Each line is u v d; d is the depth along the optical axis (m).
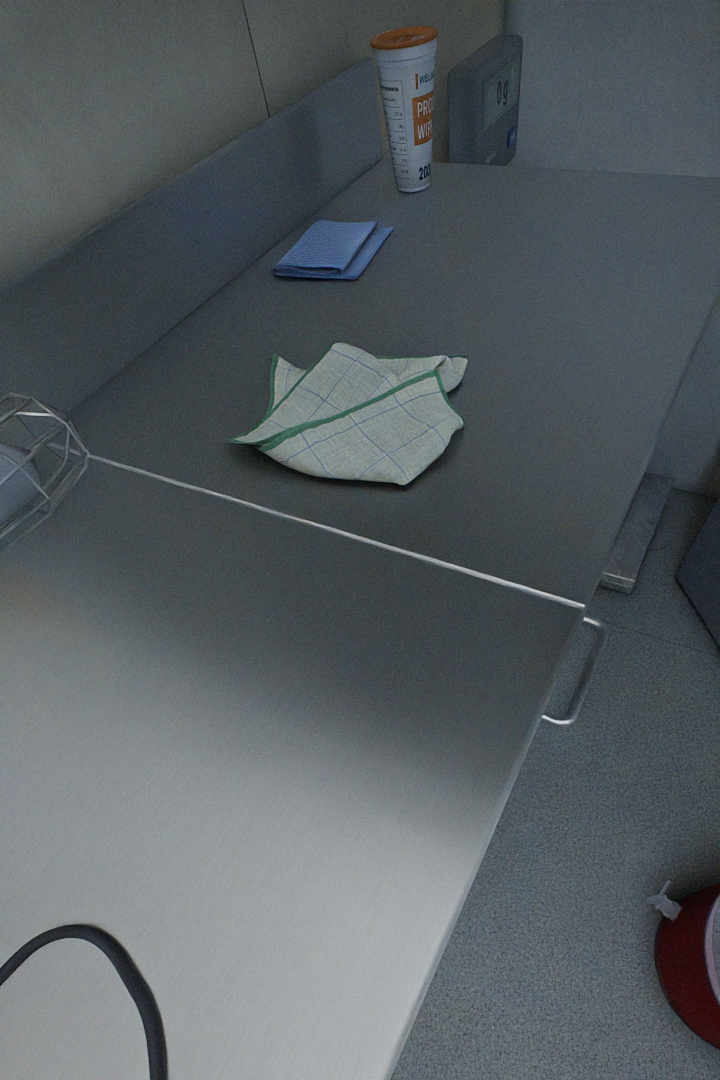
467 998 1.006
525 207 0.650
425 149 0.669
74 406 0.514
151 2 0.476
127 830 0.291
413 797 0.285
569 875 1.099
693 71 0.939
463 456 0.424
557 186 0.672
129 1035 0.241
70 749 0.321
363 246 0.632
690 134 1.004
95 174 0.485
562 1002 0.988
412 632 0.341
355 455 0.407
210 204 0.564
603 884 1.084
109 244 0.489
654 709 1.268
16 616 0.382
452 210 0.666
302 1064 0.230
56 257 0.456
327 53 0.663
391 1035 0.232
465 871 0.264
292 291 0.596
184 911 0.267
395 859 0.270
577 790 1.187
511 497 0.395
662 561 1.493
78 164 0.471
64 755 0.319
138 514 0.426
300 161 0.649
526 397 0.455
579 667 1.346
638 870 1.091
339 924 0.257
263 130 0.589
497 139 0.920
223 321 0.576
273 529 0.402
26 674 0.354
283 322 0.562
